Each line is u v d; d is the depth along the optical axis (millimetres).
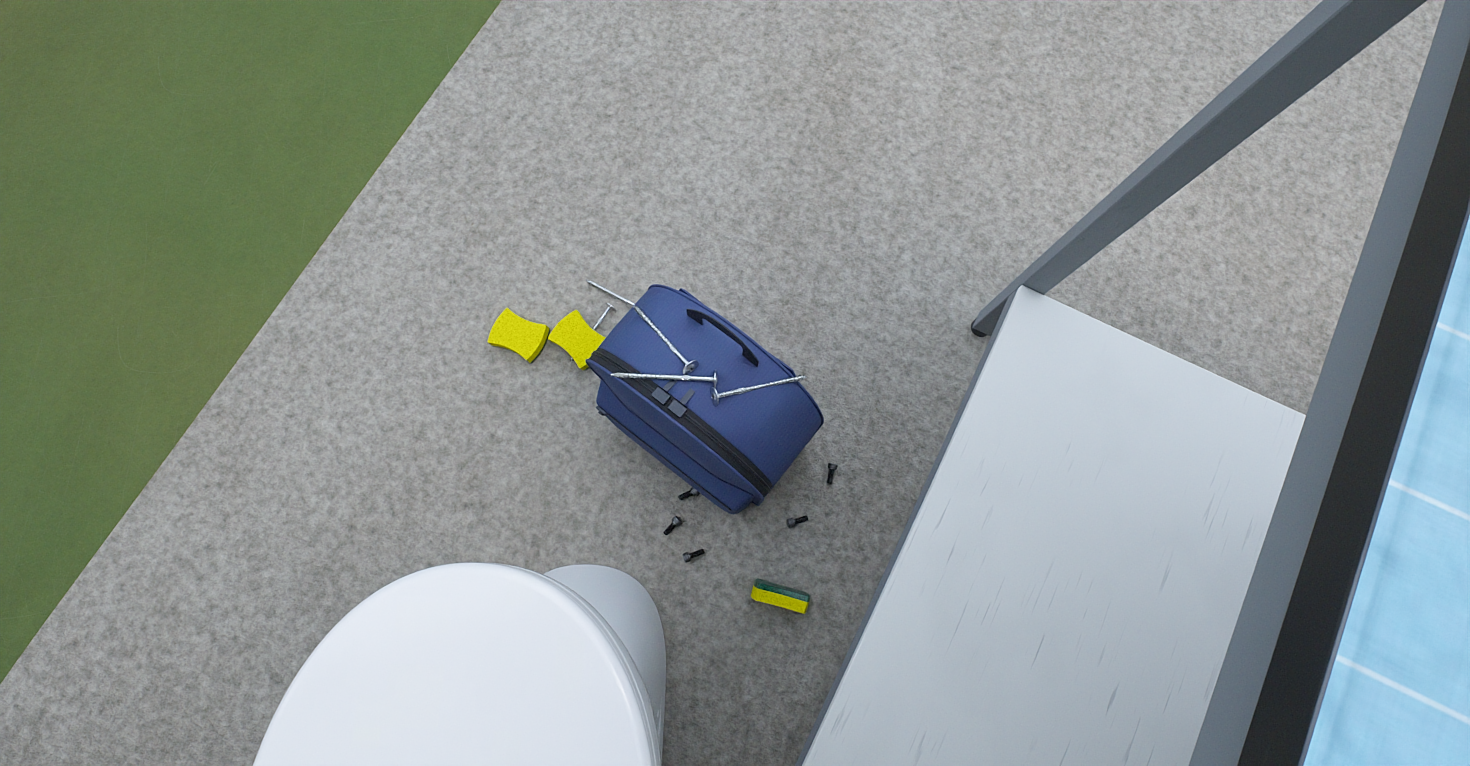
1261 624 260
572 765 563
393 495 1098
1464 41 310
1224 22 1305
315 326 1160
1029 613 843
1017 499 874
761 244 1197
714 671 1043
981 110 1259
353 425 1123
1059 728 814
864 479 1109
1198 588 851
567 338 1120
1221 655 833
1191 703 821
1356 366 277
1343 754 207
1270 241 1206
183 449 1112
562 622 591
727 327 770
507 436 1120
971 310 1173
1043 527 866
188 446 1113
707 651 1049
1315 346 1163
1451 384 233
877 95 1265
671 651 1049
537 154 1234
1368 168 1238
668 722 1026
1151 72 1280
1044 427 895
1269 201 1223
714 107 1257
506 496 1099
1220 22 1305
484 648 585
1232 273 1192
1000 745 809
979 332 1146
